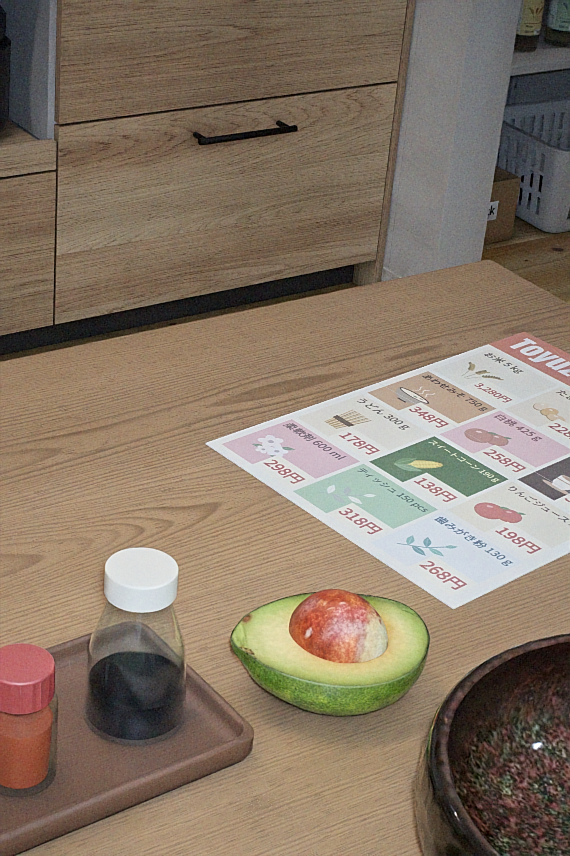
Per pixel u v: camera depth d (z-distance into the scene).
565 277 3.368
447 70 2.917
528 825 0.862
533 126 3.753
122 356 1.346
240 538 1.121
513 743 0.892
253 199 2.933
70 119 2.643
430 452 1.246
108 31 2.611
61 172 2.678
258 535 1.126
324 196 3.025
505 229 3.502
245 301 3.117
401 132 3.062
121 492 1.161
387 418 1.288
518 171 3.597
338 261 3.118
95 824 0.866
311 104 2.911
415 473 1.217
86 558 1.084
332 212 3.054
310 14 2.822
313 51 2.861
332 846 0.867
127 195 2.773
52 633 1.009
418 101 3.002
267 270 3.027
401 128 3.060
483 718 0.882
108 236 2.789
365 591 1.078
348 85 2.940
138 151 2.746
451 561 1.116
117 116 2.692
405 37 2.966
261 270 3.018
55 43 2.589
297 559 1.104
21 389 1.282
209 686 0.948
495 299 1.510
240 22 2.747
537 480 1.223
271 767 0.918
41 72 2.625
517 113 3.709
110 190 2.749
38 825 0.838
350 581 1.087
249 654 0.935
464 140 2.949
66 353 1.342
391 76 2.988
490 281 1.546
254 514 1.150
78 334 2.927
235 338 1.393
